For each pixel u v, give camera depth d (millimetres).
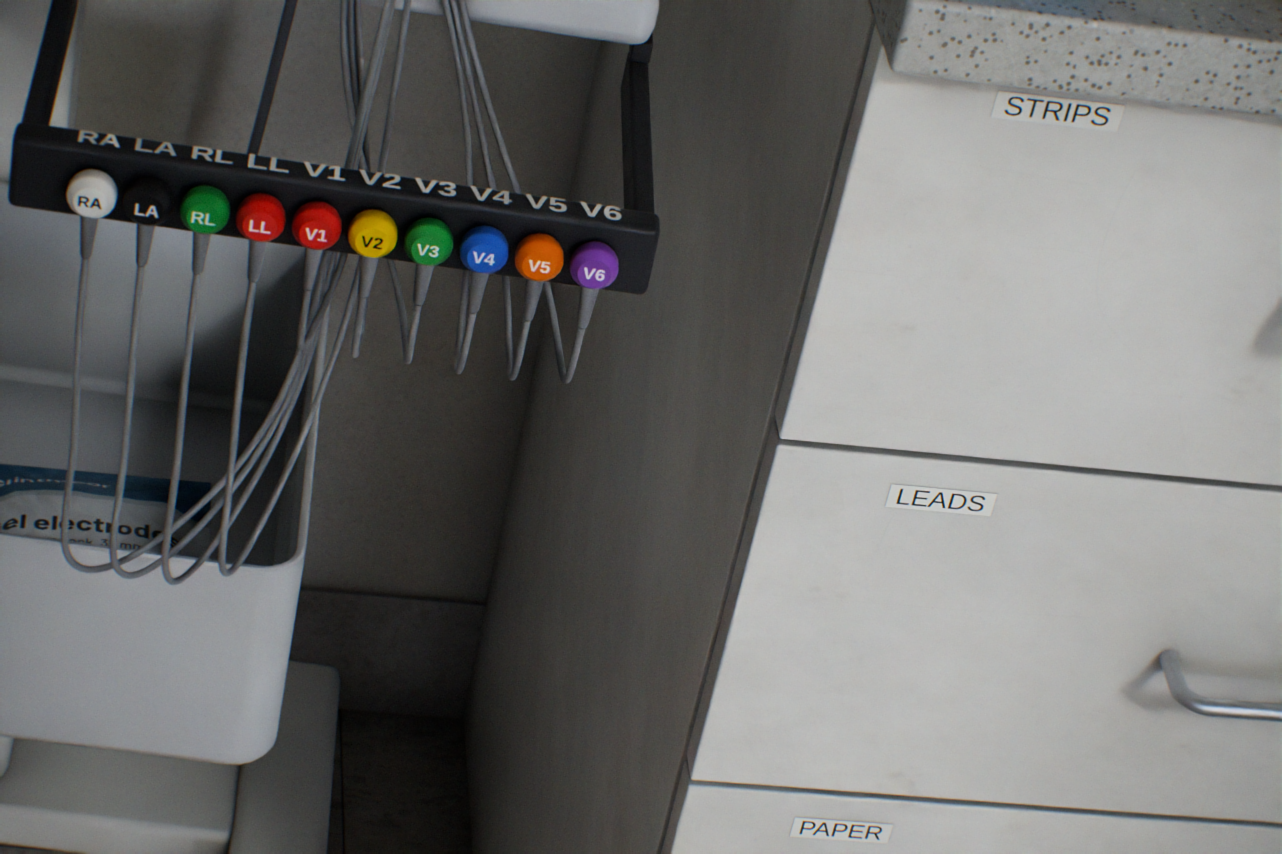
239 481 1291
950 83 1258
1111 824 1508
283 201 1170
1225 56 1232
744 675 1432
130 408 1211
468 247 1171
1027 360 1342
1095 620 1431
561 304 1951
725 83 1526
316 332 1275
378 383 2035
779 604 1409
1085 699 1459
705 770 1464
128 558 1276
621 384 1725
